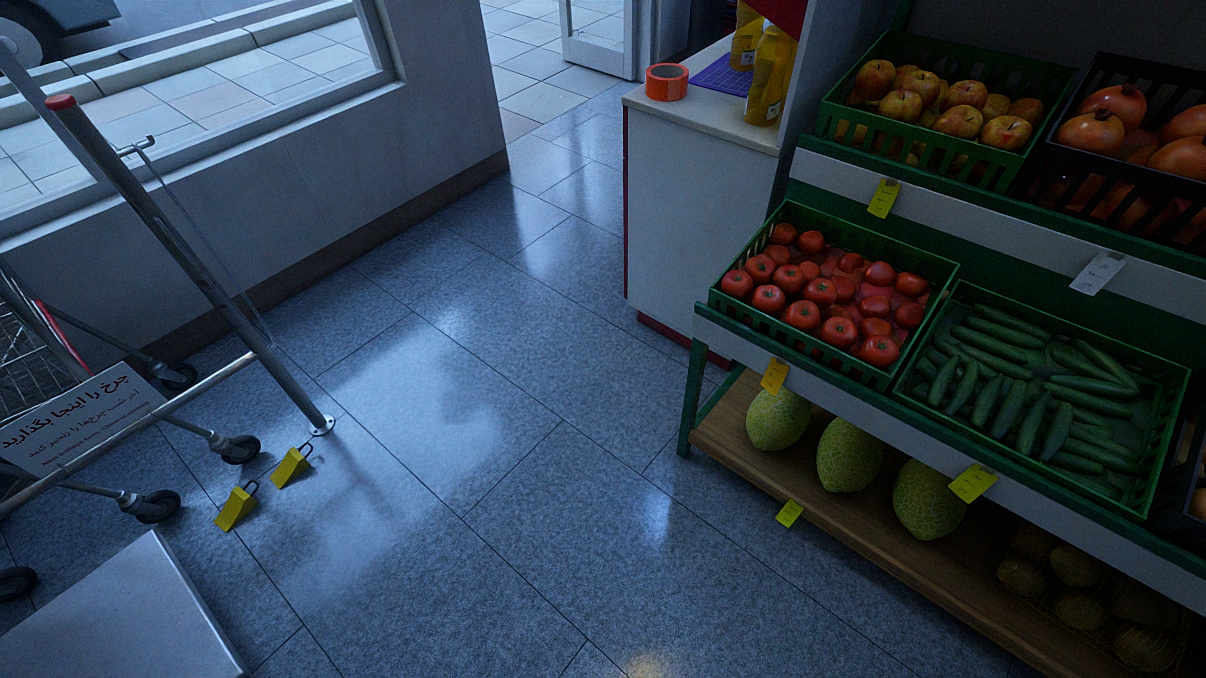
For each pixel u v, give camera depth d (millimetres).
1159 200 783
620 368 1761
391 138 2044
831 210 1132
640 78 3236
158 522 1427
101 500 1493
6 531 1440
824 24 988
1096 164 801
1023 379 906
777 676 1172
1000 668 1172
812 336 971
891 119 952
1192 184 746
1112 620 1124
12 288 1147
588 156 2674
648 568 1332
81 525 1446
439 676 1188
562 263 2126
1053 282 939
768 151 1142
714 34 2968
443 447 1579
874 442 1265
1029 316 1000
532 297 1999
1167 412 861
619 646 1219
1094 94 851
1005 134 865
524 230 2278
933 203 989
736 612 1260
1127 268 856
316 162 1867
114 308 1606
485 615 1270
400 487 1496
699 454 1542
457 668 1198
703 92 1311
